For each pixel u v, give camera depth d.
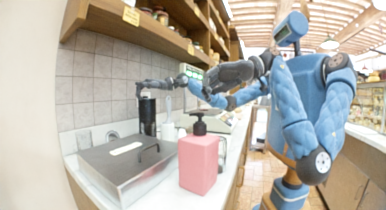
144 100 0.671
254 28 3.824
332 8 1.633
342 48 3.155
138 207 0.246
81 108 0.484
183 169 0.321
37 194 0.260
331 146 0.194
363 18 1.120
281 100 0.298
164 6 0.858
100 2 0.303
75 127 0.457
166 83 0.632
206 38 1.215
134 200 0.259
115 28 0.504
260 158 2.395
